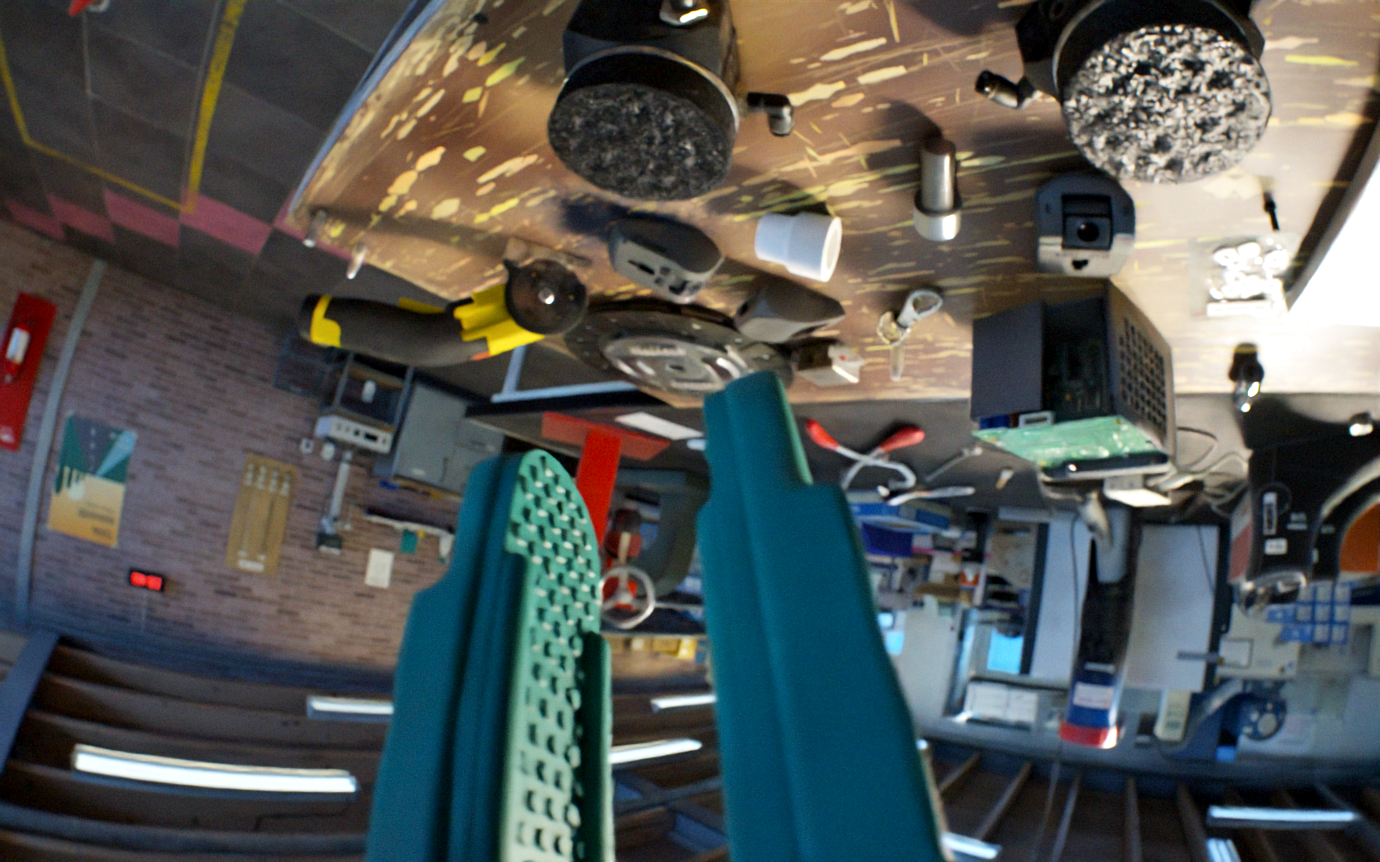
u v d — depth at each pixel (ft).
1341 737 9.938
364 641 14.375
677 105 0.721
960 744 18.269
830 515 0.191
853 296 1.613
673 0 0.670
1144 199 0.885
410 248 1.744
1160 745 12.449
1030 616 4.341
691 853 10.368
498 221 1.520
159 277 9.512
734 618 0.179
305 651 12.989
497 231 1.578
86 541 8.600
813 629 0.165
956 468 3.504
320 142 4.968
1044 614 4.283
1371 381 1.052
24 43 2.322
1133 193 0.883
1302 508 1.628
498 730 0.177
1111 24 0.427
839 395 2.491
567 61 0.763
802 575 0.178
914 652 21.970
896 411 2.651
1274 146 0.602
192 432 10.905
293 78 3.936
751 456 0.223
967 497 4.361
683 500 5.525
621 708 20.721
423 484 14.291
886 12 0.692
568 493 0.315
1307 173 0.605
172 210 6.445
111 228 7.023
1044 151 0.873
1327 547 1.697
